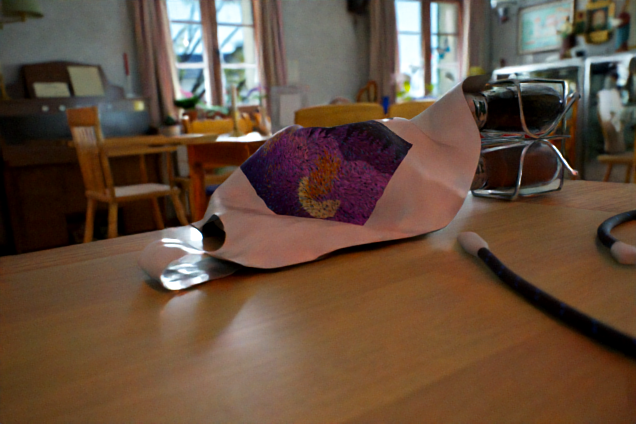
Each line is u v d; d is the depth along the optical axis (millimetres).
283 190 448
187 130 2963
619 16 5244
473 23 6278
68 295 308
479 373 192
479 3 6305
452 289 280
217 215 391
